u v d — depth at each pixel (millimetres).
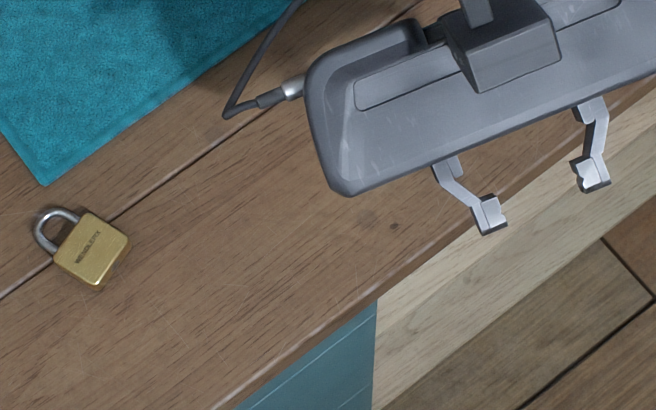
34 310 858
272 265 865
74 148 893
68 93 907
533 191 1333
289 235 872
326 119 640
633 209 1770
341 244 869
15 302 861
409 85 646
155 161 892
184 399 835
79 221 862
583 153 673
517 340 1806
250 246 870
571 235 1759
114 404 835
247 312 854
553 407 1773
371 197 880
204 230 875
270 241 871
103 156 895
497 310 1726
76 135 896
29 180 890
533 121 648
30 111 903
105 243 856
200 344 848
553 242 1756
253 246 870
